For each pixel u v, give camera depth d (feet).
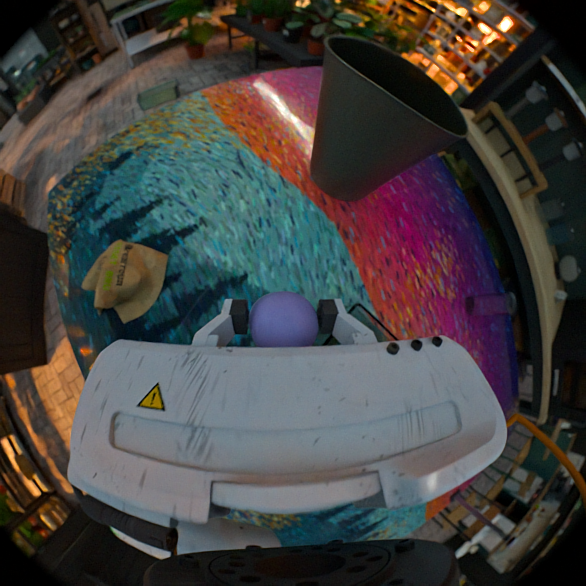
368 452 0.182
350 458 0.178
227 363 0.267
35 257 2.632
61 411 2.874
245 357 0.277
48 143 3.189
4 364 1.482
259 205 1.407
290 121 1.503
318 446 0.191
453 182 1.678
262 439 0.196
